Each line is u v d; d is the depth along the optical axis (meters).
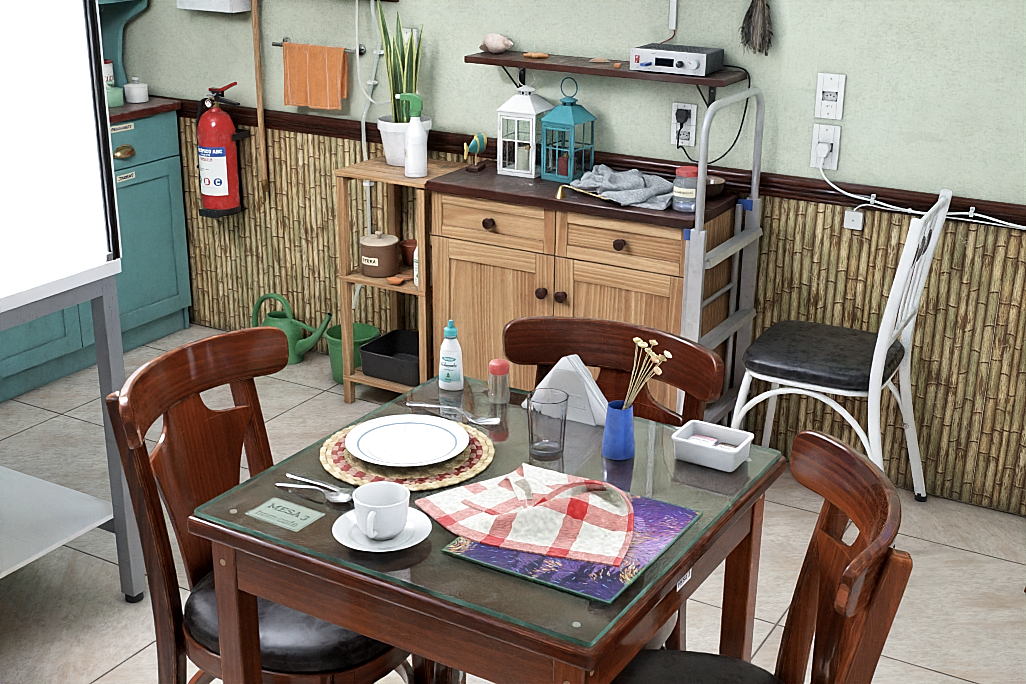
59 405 4.329
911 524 3.602
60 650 3.002
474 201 3.853
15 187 3.038
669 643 2.529
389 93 4.315
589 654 1.628
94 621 3.116
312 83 4.373
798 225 3.732
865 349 3.498
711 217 3.603
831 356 3.445
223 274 4.932
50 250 2.981
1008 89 3.347
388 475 2.058
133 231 4.687
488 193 3.796
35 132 2.950
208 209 4.655
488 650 1.749
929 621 3.145
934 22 3.390
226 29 4.583
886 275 3.646
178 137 4.843
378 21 4.254
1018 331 3.508
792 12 3.568
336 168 4.513
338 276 4.650
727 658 2.133
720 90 3.736
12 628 3.085
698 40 3.726
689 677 2.071
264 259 4.805
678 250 3.573
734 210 3.762
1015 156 3.386
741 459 2.105
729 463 2.076
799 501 3.726
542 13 3.949
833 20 3.519
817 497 3.750
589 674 1.686
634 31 3.816
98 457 3.960
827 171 3.648
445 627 1.778
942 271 3.564
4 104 2.974
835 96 3.575
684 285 3.487
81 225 2.964
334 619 1.889
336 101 4.361
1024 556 3.442
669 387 3.704
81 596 3.220
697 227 3.390
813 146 3.639
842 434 3.852
